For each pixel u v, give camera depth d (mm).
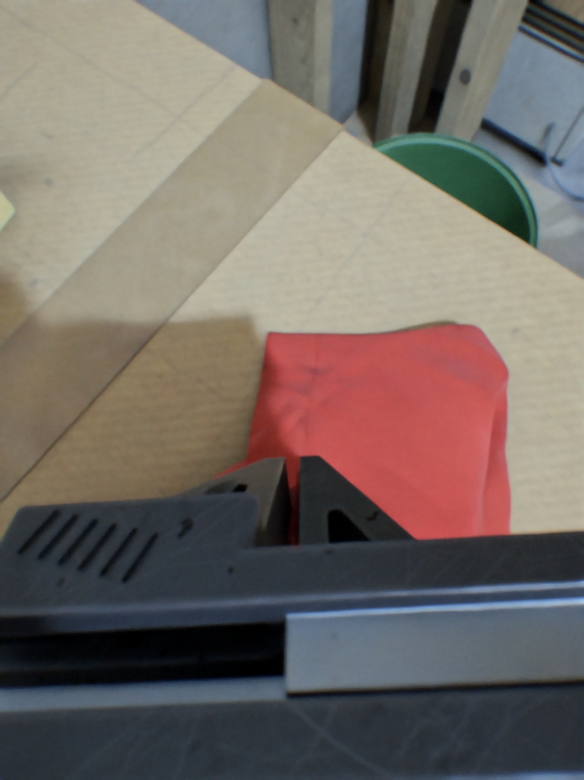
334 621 60
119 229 261
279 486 102
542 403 233
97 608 61
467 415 208
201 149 273
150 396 237
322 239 258
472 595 59
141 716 51
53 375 240
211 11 728
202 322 247
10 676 68
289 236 259
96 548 67
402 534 98
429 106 1320
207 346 243
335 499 107
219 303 249
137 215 263
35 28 299
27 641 69
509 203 858
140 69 289
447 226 258
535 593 59
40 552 68
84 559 66
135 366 241
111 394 238
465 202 944
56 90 287
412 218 260
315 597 60
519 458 226
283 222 261
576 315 244
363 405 221
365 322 245
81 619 62
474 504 204
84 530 70
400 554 63
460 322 244
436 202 262
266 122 277
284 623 62
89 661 67
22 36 298
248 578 62
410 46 972
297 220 261
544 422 230
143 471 228
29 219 264
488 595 59
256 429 223
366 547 64
